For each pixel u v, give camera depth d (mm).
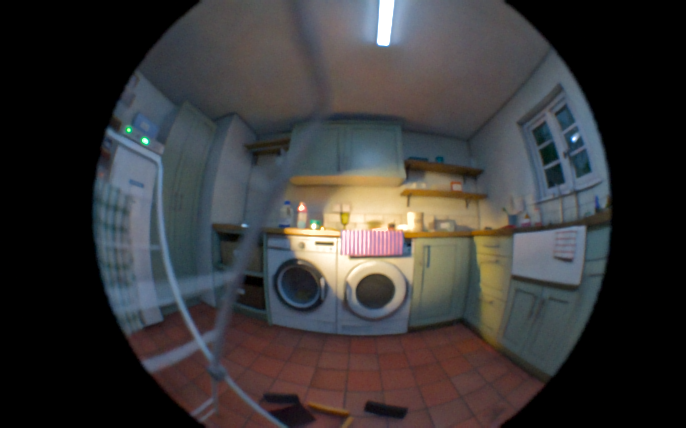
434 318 1183
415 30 641
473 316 1023
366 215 1909
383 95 1440
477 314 978
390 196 1936
